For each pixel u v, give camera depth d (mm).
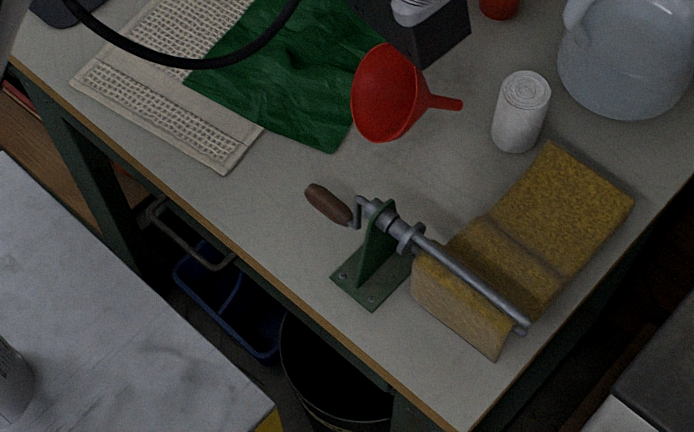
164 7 1162
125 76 1117
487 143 1080
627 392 842
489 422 1668
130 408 999
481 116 1096
